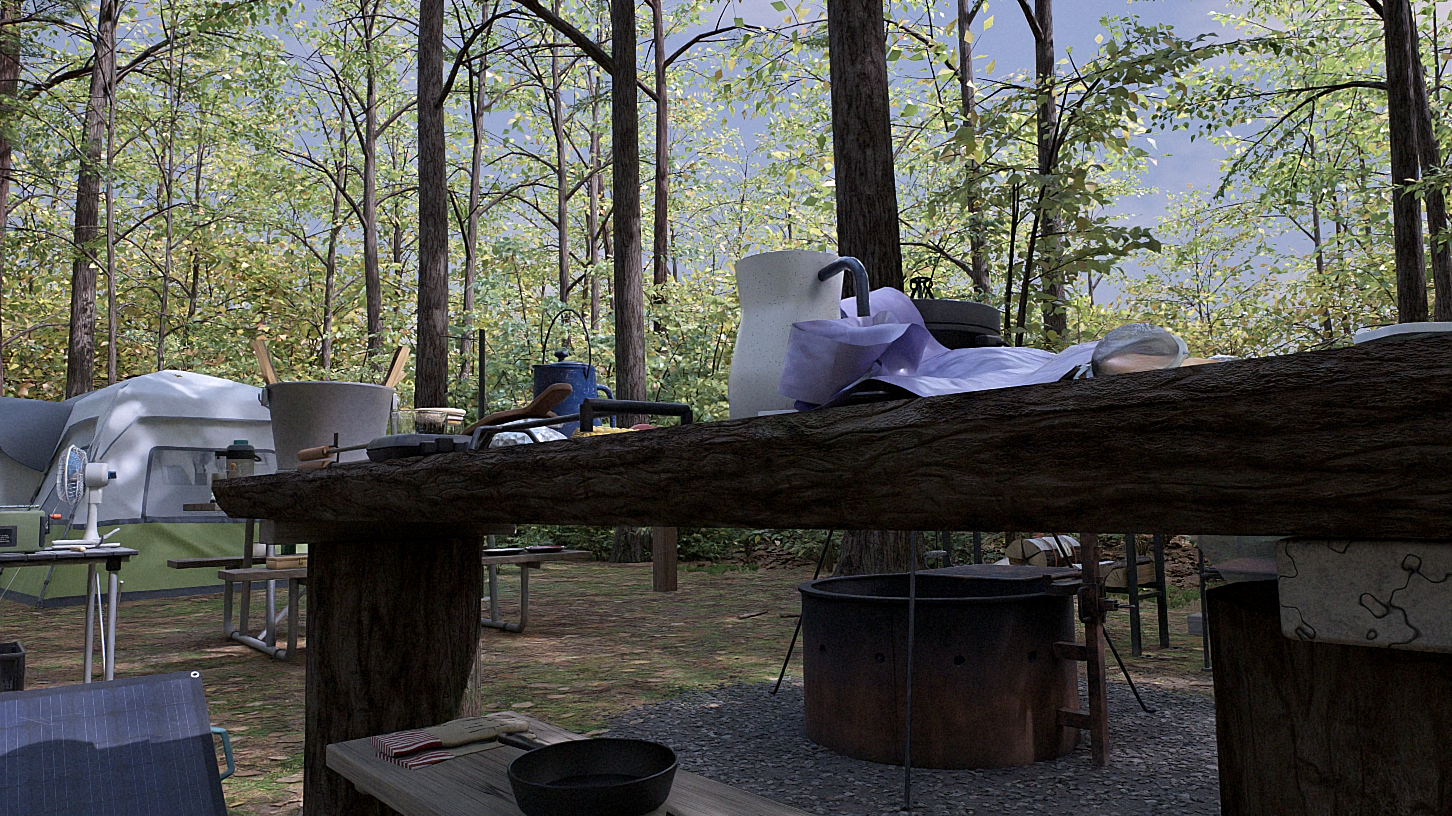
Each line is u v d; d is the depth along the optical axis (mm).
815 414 556
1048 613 2480
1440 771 409
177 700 2114
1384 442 340
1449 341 323
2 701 1939
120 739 1980
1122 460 416
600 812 1098
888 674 2440
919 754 2389
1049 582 2412
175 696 2120
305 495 1327
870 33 6983
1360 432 344
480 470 892
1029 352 780
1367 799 427
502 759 1392
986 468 470
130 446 7746
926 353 865
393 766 1365
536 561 4889
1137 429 407
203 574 7662
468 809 1167
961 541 8132
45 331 32698
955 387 610
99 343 38135
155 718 2054
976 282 22165
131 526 7443
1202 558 3610
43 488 8271
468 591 1702
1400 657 422
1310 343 44118
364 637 1585
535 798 1108
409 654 1598
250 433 8626
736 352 790
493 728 1491
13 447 8177
